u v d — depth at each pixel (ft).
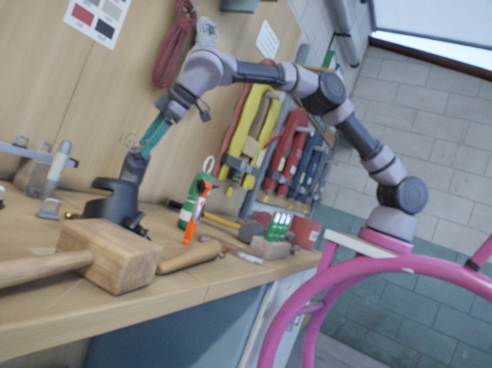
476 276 2.200
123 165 2.744
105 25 2.639
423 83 9.468
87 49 2.576
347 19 6.923
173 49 3.214
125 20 2.786
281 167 6.343
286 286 3.349
